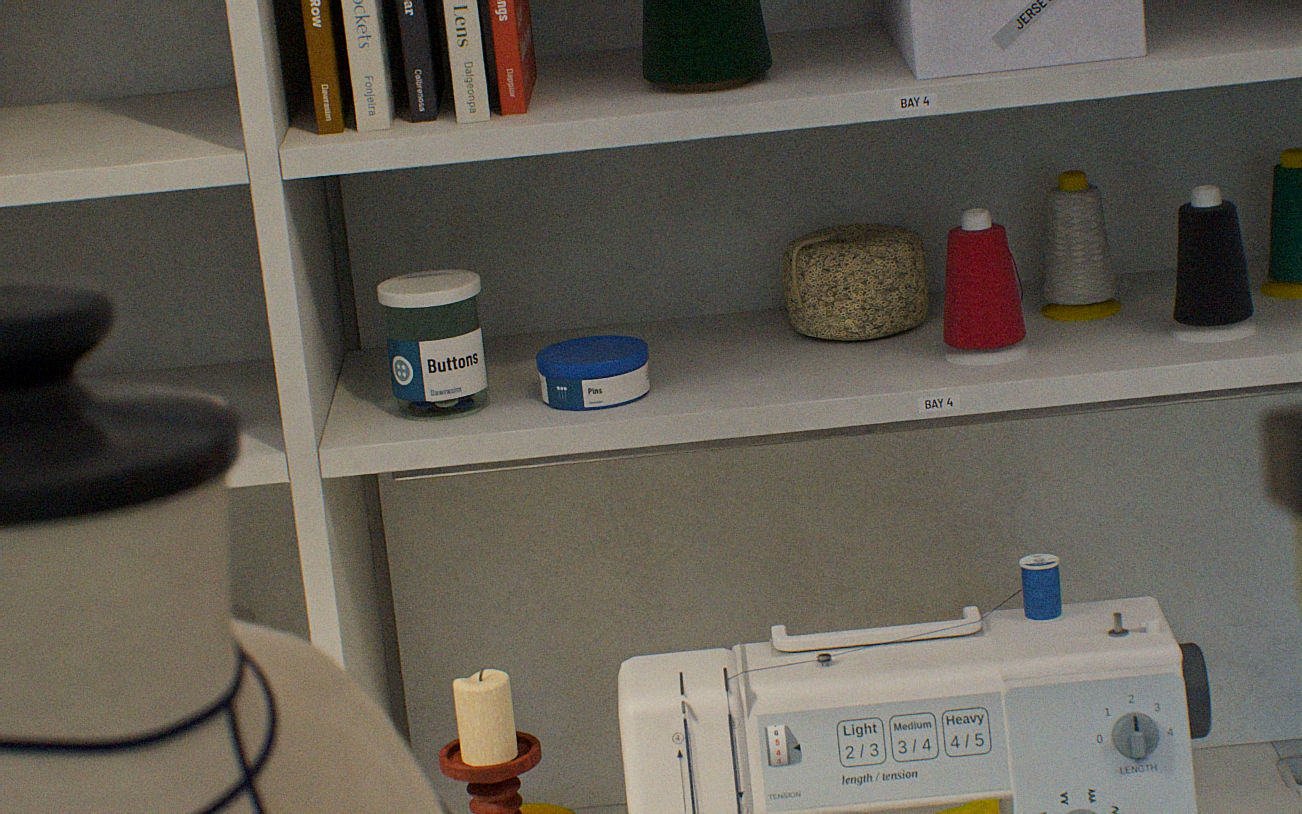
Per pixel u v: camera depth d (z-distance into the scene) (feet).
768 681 7.696
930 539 9.378
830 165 9.098
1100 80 8.095
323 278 8.838
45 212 9.088
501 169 9.083
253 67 8.039
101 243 9.113
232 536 9.334
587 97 8.369
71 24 8.959
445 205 9.105
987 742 7.646
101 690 2.992
